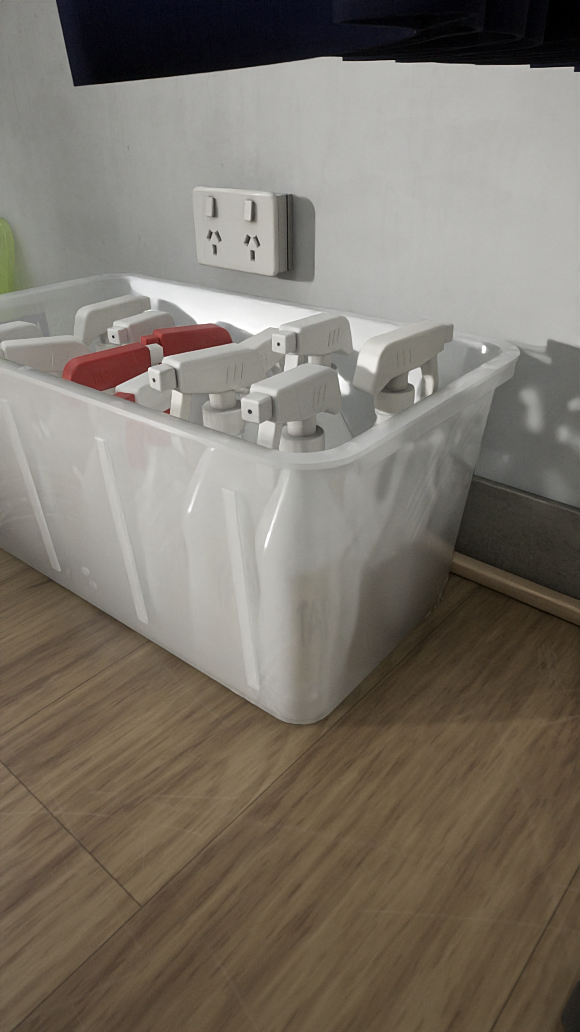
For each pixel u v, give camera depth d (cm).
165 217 82.9
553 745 52.2
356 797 48.4
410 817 47.0
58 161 92.2
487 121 54.4
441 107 56.3
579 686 57.5
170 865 44.2
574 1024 33.7
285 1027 36.3
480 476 67.7
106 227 91.0
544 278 56.3
